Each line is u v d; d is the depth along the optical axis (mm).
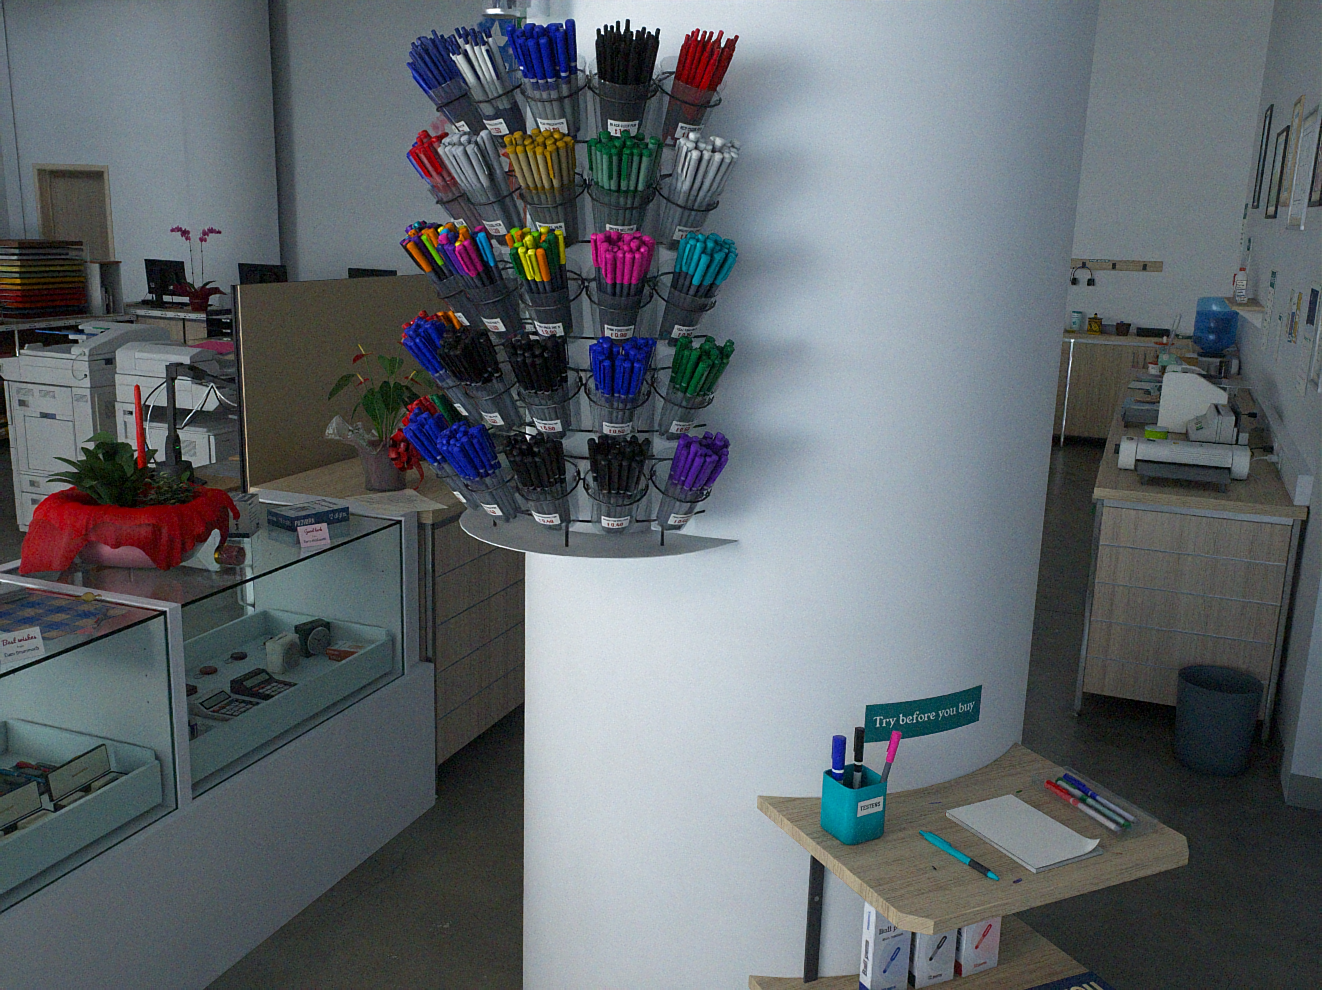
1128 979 3118
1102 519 4570
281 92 13228
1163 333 10064
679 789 1878
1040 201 1773
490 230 1616
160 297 10321
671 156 1686
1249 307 7038
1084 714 4774
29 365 6558
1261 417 5887
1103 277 10567
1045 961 1972
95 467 3101
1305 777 4049
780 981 1898
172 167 13953
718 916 1902
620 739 1915
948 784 1898
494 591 4163
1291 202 6176
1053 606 6102
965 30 1628
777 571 1765
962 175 1675
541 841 2129
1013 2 1652
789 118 1627
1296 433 4940
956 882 1620
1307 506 4388
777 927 1892
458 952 3140
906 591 1795
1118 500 4523
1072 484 8960
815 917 1875
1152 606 4567
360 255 13272
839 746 1710
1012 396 1820
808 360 1695
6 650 2423
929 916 1539
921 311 1700
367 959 3103
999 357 1781
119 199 14321
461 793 3983
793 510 1744
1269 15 9753
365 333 4519
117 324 6883
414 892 3407
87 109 14228
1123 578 4585
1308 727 4018
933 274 1693
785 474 1733
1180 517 4469
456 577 3914
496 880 3477
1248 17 9806
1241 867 3679
